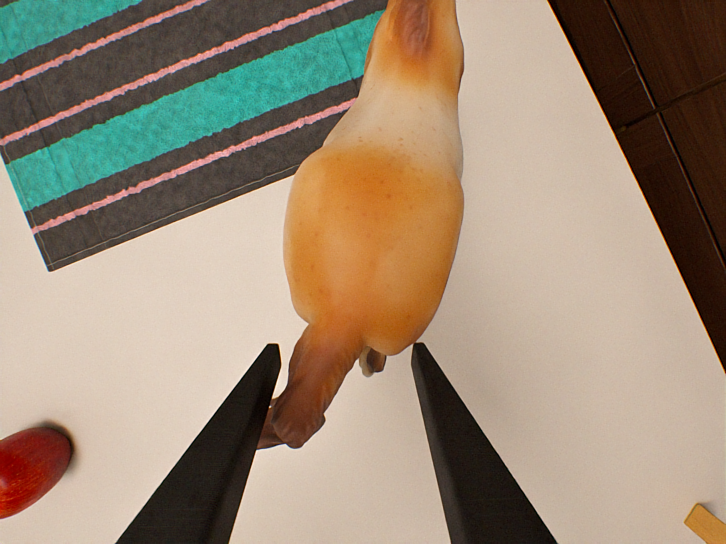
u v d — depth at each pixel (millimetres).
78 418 318
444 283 76
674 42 312
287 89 297
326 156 73
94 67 296
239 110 298
